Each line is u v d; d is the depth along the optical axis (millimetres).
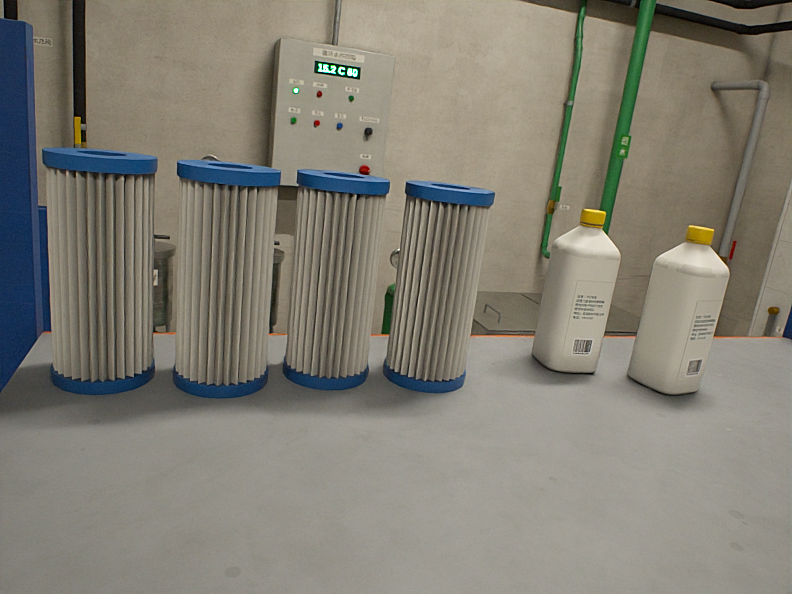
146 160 602
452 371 753
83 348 620
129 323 637
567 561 462
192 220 619
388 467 564
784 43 3263
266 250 650
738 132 3444
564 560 463
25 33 657
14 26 651
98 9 2328
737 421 765
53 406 597
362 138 2626
